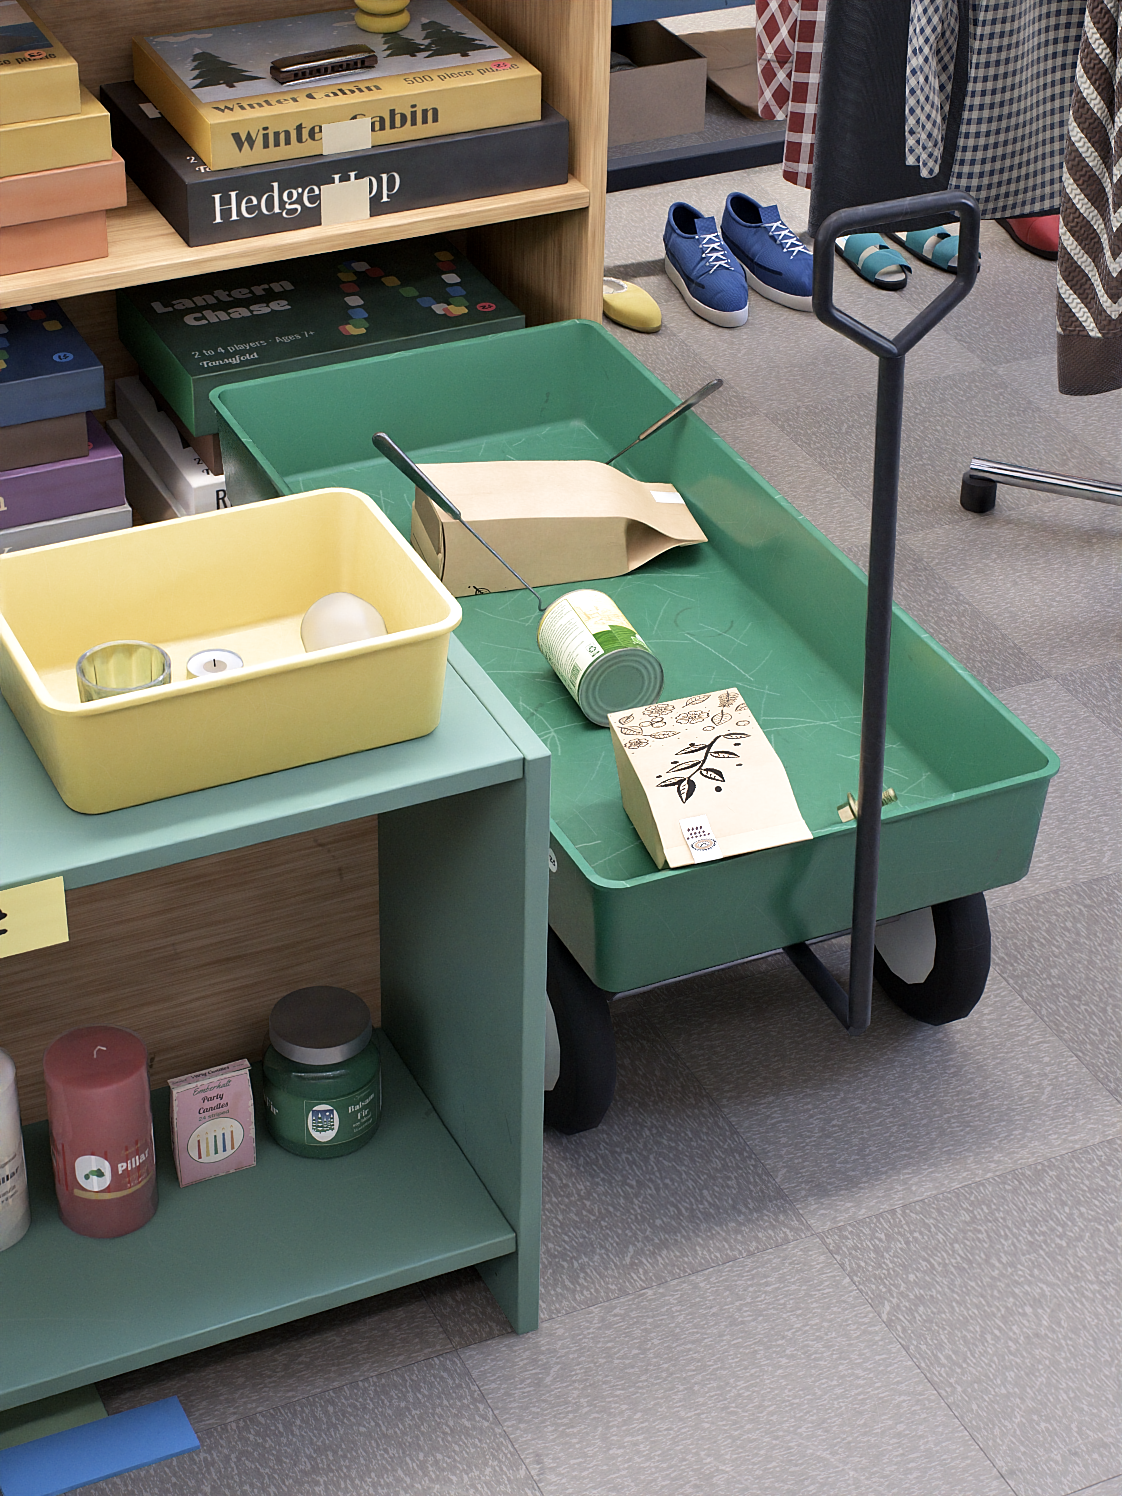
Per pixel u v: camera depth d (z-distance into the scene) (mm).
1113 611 3125
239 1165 2239
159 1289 2137
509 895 2043
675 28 4482
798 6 2878
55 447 2840
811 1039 2539
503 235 3125
